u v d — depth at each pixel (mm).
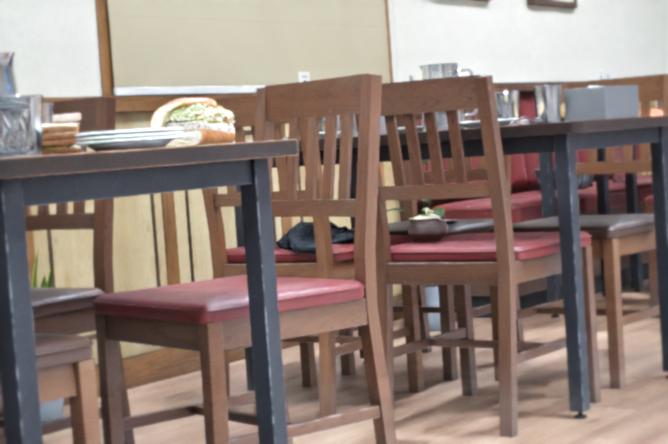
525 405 3771
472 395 3959
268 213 2544
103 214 3102
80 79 4354
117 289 4458
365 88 2884
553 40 6877
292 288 2764
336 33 5406
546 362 4434
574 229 3513
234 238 4920
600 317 5373
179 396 4275
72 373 2243
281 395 2563
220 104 3795
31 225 3263
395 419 3703
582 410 3535
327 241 3715
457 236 3794
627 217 4083
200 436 3657
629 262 6286
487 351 4736
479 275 3451
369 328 2870
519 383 4102
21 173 2016
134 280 4520
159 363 4589
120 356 3130
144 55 4558
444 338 3855
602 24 7319
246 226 2540
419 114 4750
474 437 3420
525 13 6655
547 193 5420
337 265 3755
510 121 3670
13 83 2550
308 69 5259
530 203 5528
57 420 2973
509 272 3396
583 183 6077
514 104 4057
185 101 2455
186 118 2441
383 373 2892
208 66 4807
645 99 4293
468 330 3948
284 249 3845
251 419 2880
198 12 4774
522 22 6629
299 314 2755
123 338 2851
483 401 3867
